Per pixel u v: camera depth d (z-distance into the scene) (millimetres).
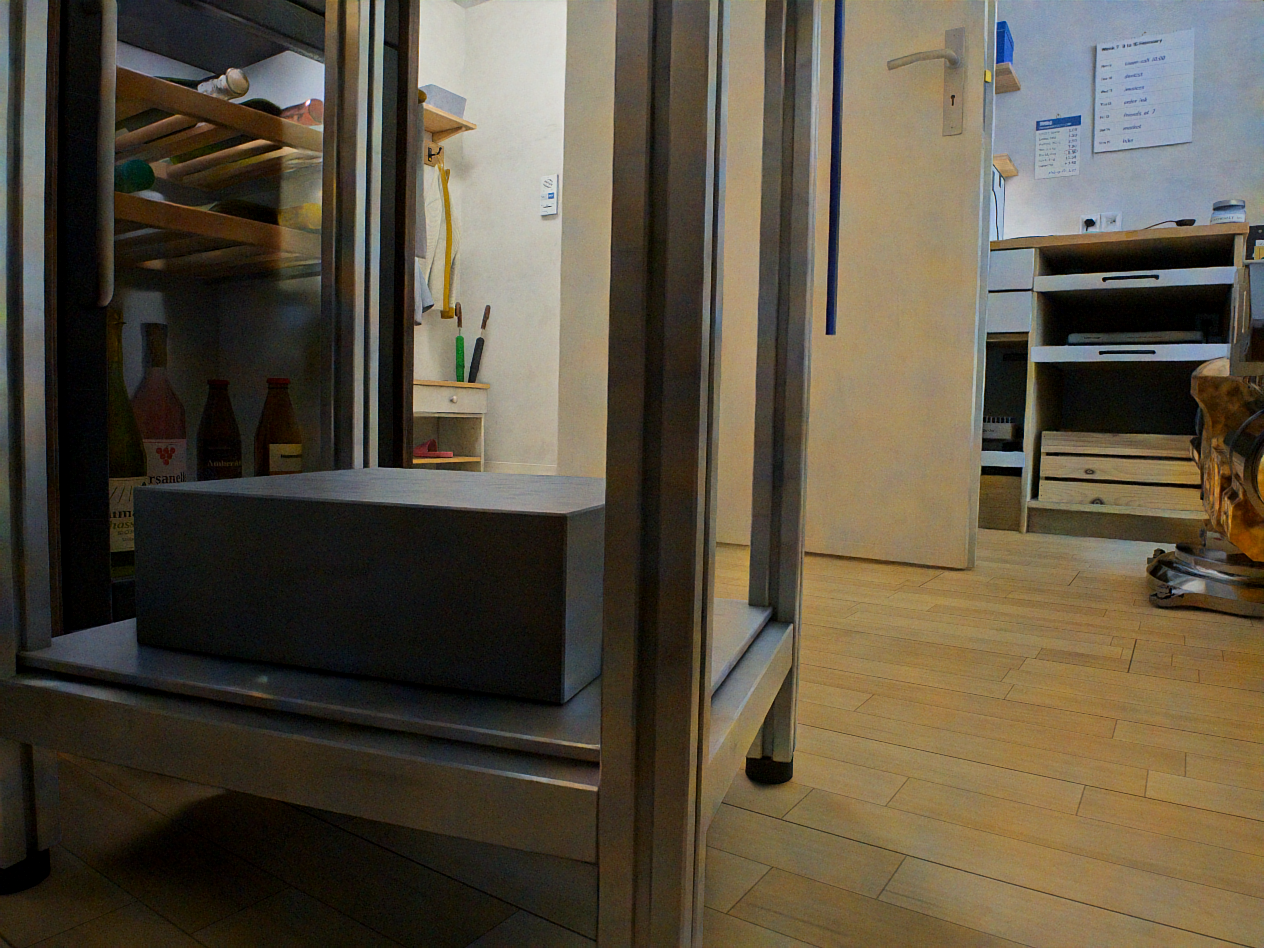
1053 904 525
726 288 2032
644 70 343
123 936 466
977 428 1759
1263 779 716
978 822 638
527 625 444
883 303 1828
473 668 455
